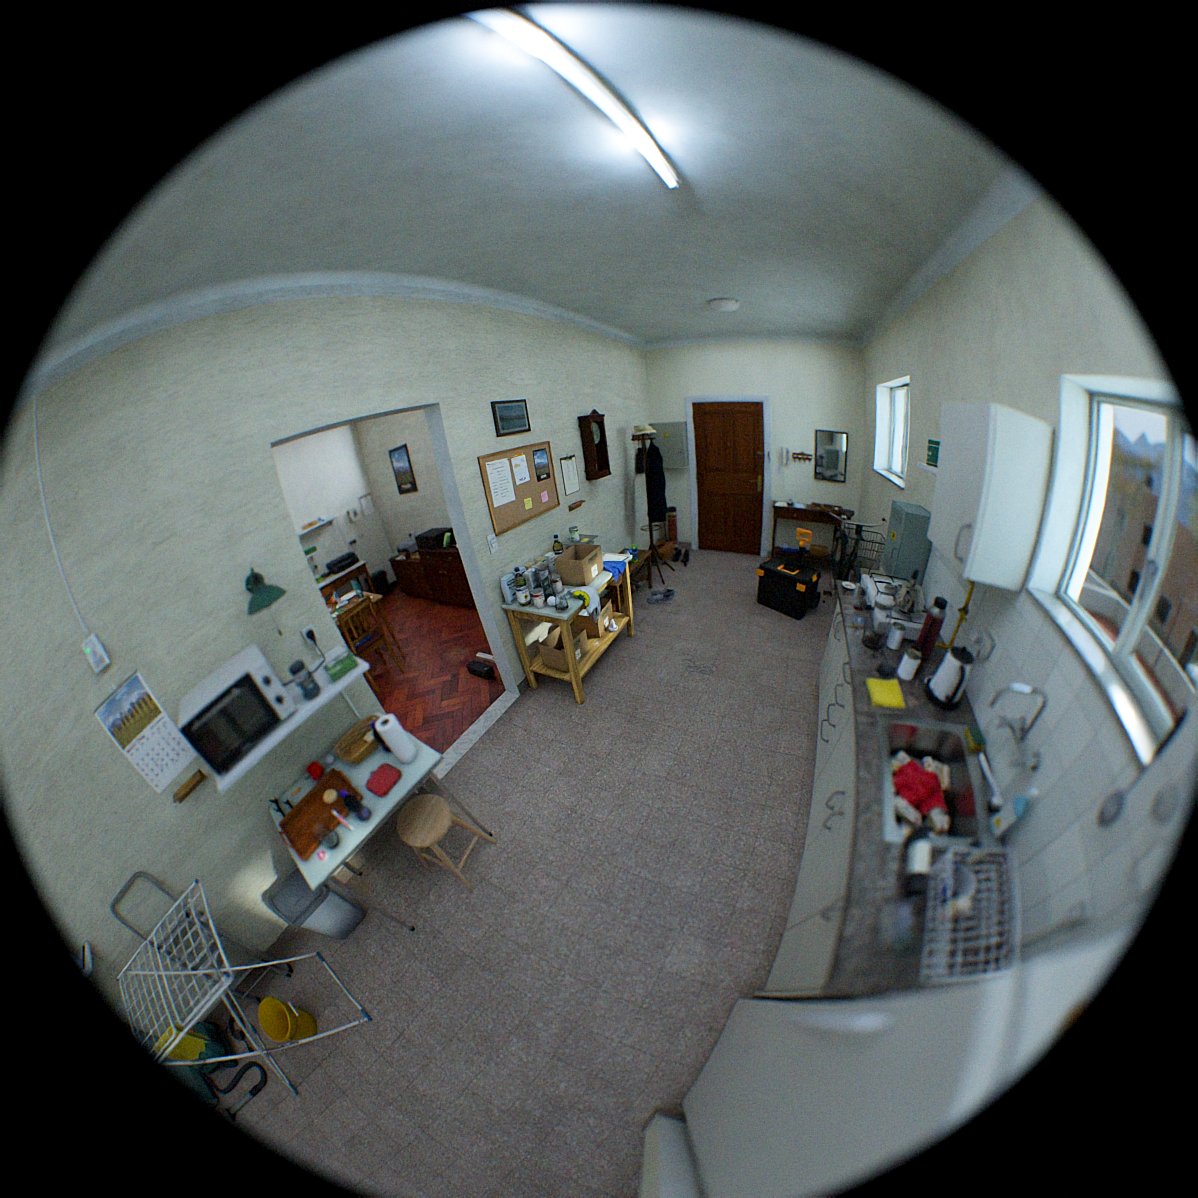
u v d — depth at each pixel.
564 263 1.355
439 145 0.268
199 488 0.669
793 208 0.629
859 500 3.357
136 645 0.503
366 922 1.149
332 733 1.360
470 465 1.890
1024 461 0.450
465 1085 0.473
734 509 4.281
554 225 0.927
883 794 0.748
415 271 1.047
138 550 0.479
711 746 2.049
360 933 1.084
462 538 2.053
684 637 3.080
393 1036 0.622
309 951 0.894
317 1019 0.551
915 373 1.317
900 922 0.424
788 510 3.652
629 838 1.610
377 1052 0.513
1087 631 0.328
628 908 1.281
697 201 0.728
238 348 0.587
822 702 1.874
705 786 1.812
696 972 0.957
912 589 1.259
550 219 0.870
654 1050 0.660
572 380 2.545
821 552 3.742
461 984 0.942
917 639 1.251
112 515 0.342
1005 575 0.647
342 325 0.943
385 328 1.135
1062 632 0.390
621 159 0.475
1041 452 0.388
